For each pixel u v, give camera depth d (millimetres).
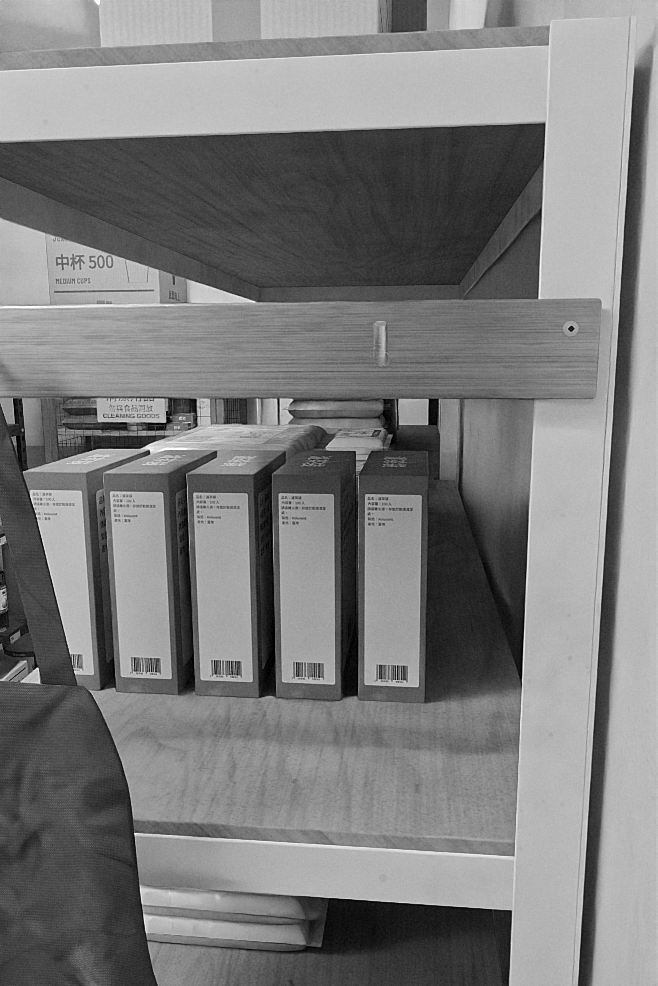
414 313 383
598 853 446
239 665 625
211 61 381
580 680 416
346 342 390
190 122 388
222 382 400
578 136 367
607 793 428
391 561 599
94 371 406
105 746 401
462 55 369
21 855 419
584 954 477
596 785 453
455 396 389
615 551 418
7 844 419
